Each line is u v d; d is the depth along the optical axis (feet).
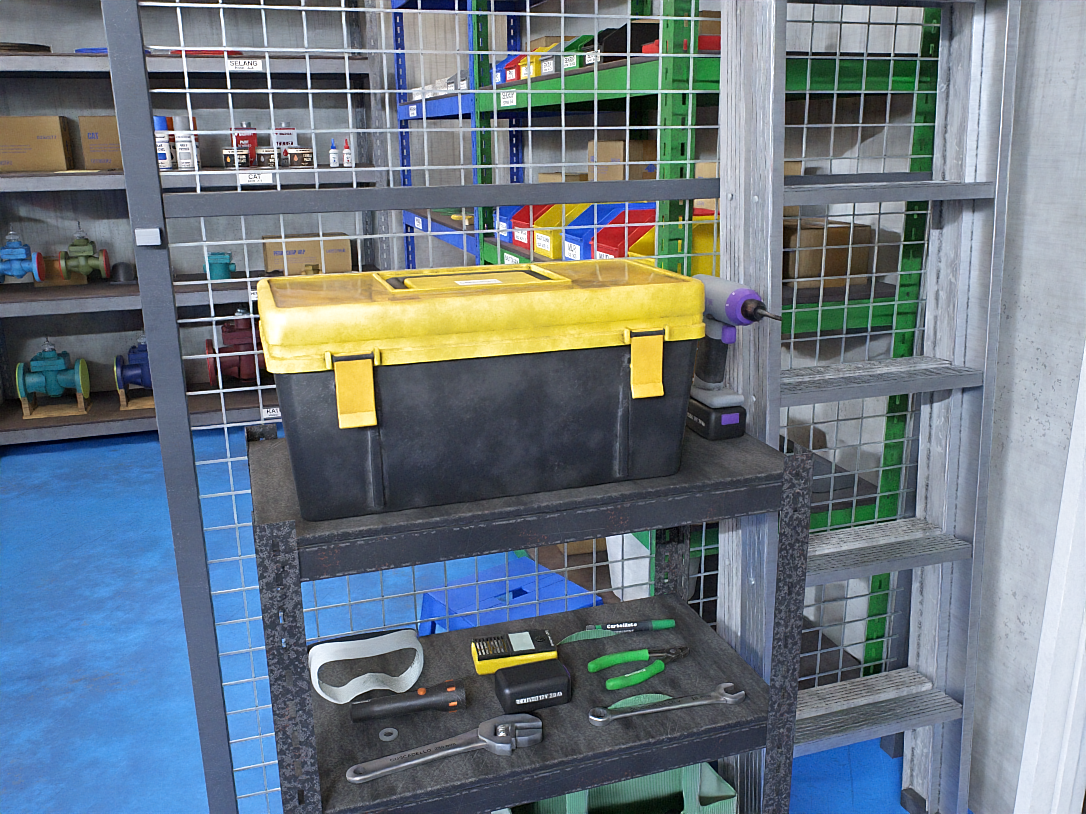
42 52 11.544
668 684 4.310
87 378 12.928
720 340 4.108
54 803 5.824
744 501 3.747
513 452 3.471
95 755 6.273
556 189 4.439
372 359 3.144
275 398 13.312
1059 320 4.698
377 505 3.339
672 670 4.422
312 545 3.236
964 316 4.869
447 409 3.329
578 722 4.040
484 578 6.525
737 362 4.563
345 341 3.124
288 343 3.062
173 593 8.494
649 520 3.631
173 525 4.276
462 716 4.092
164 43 12.931
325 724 4.049
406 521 3.326
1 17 12.271
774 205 4.169
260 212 4.055
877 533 5.080
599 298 3.365
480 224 8.733
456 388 3.313
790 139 6.762
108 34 3.692
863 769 6.041
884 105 5.773
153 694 6.954
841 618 6.750
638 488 3.606
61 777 6.061
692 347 3.559
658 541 5.061
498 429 3.419
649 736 3.941
